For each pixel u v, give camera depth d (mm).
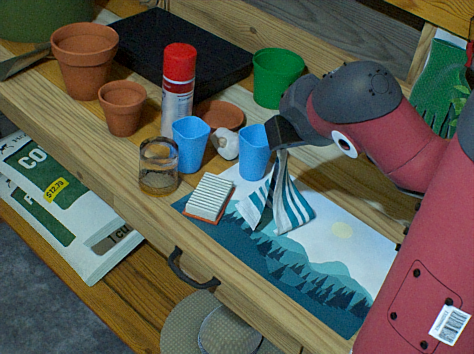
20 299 1849
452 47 1057
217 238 1006
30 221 1797
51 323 1797
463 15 1054
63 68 1212
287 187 1028
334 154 1233
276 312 902
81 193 1634
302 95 782
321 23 1424
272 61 1357
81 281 1665
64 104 1255
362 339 421
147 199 1060
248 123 1281
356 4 1330
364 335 418
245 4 1434
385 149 692
